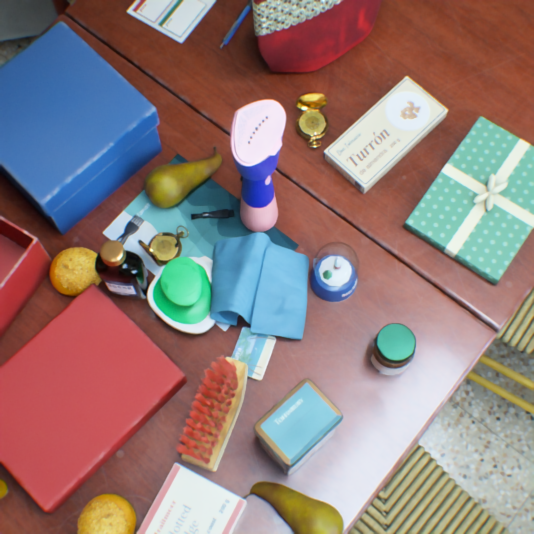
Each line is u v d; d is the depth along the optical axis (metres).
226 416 1.149
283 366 1.199
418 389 1.186
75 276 1.213
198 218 1.279
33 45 1.242
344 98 1.348
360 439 1.163
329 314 1.225
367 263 1.251
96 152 1.180
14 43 2.294
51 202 1.169
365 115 1.312
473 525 1.413
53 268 1.226
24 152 1.181
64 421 1.142
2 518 1.133
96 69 1.226
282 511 1.096
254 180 1.099
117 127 1.193
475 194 1.266
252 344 1.203
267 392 1.187
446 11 1.402
